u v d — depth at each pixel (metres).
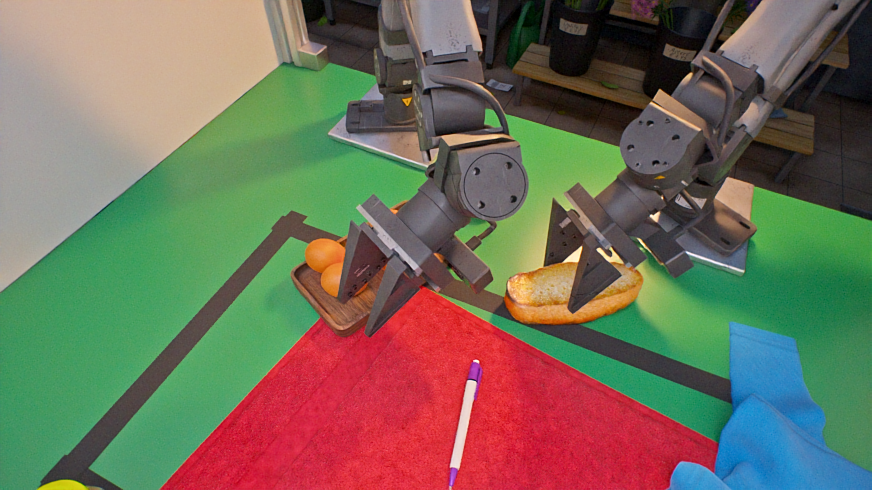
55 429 0.535
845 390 0.581
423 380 0.574
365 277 0.552
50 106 0.620
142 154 0.762
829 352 0.611
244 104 0.895
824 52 0.603
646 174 0.482
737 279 0.677
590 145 0.844
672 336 0.620
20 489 0.498
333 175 0.787
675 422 0.549
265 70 0.944
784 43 0.501
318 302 0.624
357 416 0.546
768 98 0.589
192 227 0.714
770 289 0.668
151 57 0.722
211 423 0.542
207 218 0.726
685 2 2.011
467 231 0.720
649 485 0.508
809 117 2.036
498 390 0.568
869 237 0.729
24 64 0.579
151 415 0.547
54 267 0.666
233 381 0.573
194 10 0.760
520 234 0.719
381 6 0.683
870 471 0.525
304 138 0.841
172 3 0.723
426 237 0.492
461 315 0.628
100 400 0.556
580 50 2.077
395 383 0.571
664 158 0.475
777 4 0.507
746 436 0.509
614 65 2.247
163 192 0.756
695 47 1.863
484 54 2.616
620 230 0.536
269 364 0.586
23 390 0.561
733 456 0.522
